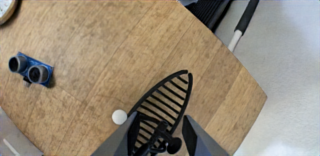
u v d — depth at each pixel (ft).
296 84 0.473
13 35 0.300
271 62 0.674
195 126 0.240
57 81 0.359
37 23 0.320
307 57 0.464
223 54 0.481
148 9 0.399
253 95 0.547
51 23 0.333
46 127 0.362
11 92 0.318
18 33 0.305
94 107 0.396
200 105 0.481
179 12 0.424
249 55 0.882
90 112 0.395
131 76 0.413
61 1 0.331
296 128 0.386
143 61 0.416
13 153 0.256
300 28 0.556
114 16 0.379
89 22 0.363
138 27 0.400
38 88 0.345
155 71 0.428
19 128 0.335
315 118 0.330
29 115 0.343
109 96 0.404
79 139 0.394
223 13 1.746
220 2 1.376
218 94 0.495
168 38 0.425
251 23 1.046
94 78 0.387
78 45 0.364
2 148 0.230
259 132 0.532
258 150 0.484
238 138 0.557
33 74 0.297
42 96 0.351
